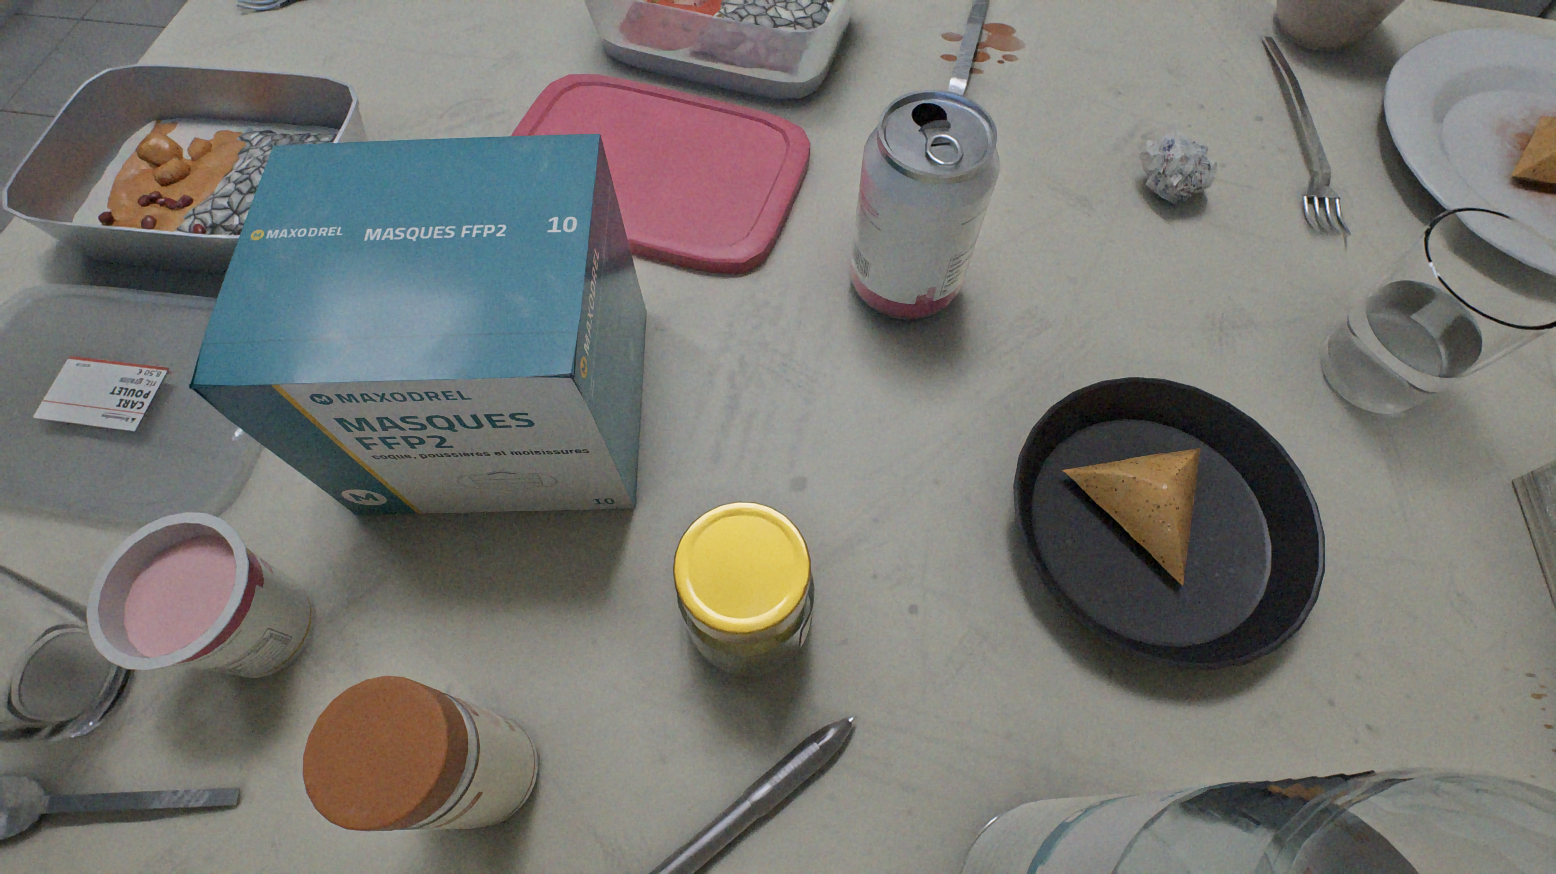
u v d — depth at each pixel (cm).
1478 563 38.3
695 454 41.1
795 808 33.6
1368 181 49.8
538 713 35.4
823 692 35.8
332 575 38.2
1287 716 35.2
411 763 24.3
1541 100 52.7
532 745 33.9
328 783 24.0
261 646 33.6
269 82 48.2
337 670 36.2
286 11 57.7
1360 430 41.7
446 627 37.1
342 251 30.5
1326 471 40.6
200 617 31.7
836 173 49.9
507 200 31.7
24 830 32.5
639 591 37.9
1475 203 46.6
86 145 47.8
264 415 29.9
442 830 33.2
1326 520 39.4
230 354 28.5
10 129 156.6
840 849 32.9
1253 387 42.9
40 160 45.3
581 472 35.6
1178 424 41.1
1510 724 34.9
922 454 41.1
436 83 53.9
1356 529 39.2
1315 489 40.2
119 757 34.4
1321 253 47.1
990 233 47.7
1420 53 52.5
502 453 33.5
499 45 55.6
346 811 23.6
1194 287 45.9
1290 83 52.1
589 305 30.6
